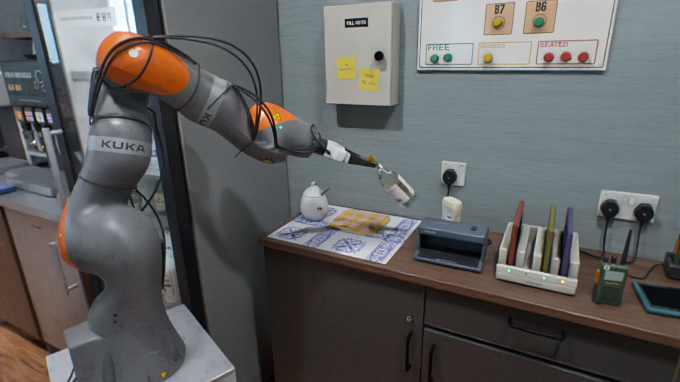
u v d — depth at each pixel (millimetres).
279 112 1132
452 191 1501
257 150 1100
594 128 1233
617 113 1195
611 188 1258
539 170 1340
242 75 1490
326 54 1491
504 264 1170
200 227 1408
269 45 1602
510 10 1237
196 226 1391
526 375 1142
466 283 1147
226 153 1472
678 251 1140
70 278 1757
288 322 1542
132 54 875
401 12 1402
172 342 1068
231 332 1634
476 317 1164
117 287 915
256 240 1697
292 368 1609
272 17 1596
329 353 1487
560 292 1086
